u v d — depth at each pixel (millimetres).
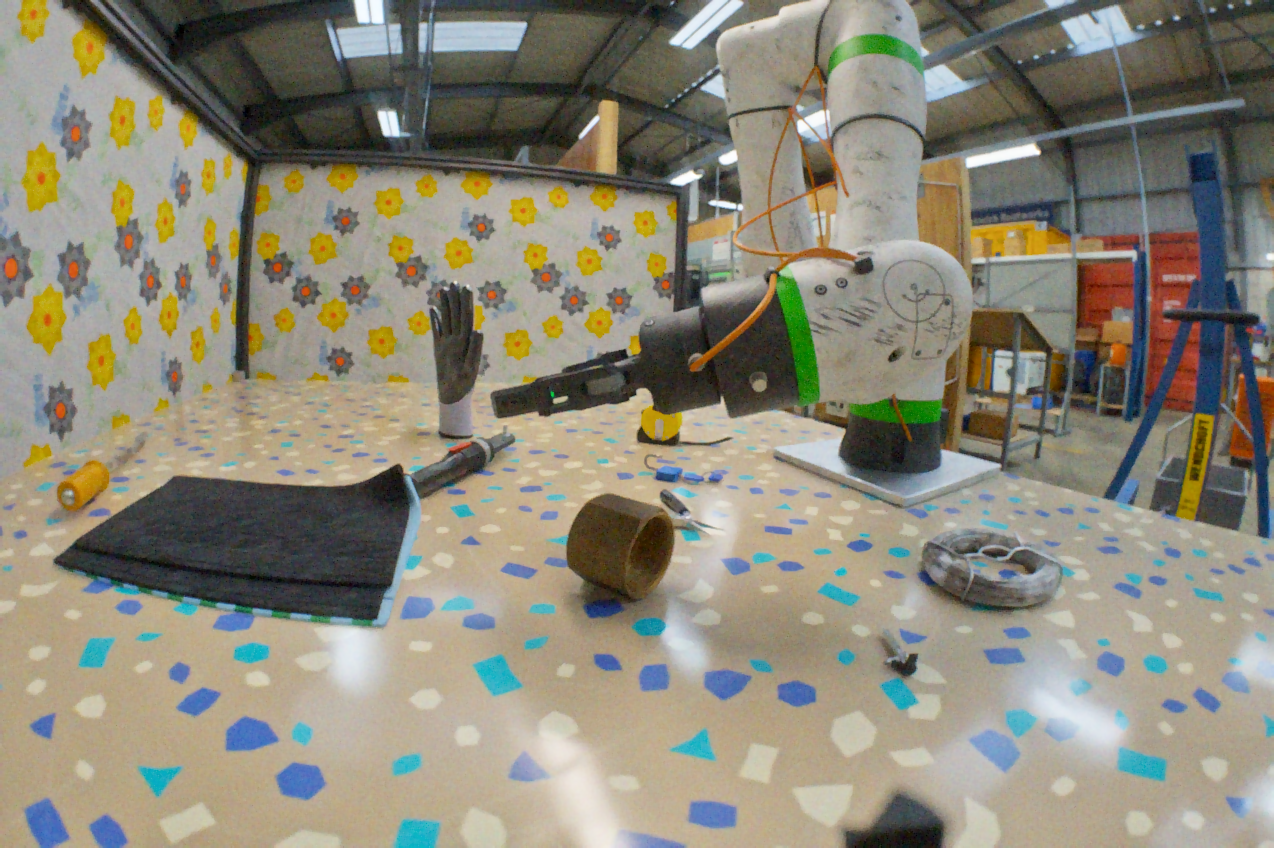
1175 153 4461
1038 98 6036
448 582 329
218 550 285
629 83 10334
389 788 141
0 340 283
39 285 355
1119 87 4860
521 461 651
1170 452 2432
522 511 479
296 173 1138
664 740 188
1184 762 66
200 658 183
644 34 8263
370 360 1241
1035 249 5505
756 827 132
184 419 659
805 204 668
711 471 582
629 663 251
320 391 1050
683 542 421
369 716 183
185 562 255
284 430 687
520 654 254
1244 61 2433
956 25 5106
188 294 808
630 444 769
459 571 347
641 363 343
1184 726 85
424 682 217
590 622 293
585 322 1444
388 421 822
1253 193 3118
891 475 557
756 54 594
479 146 12811
